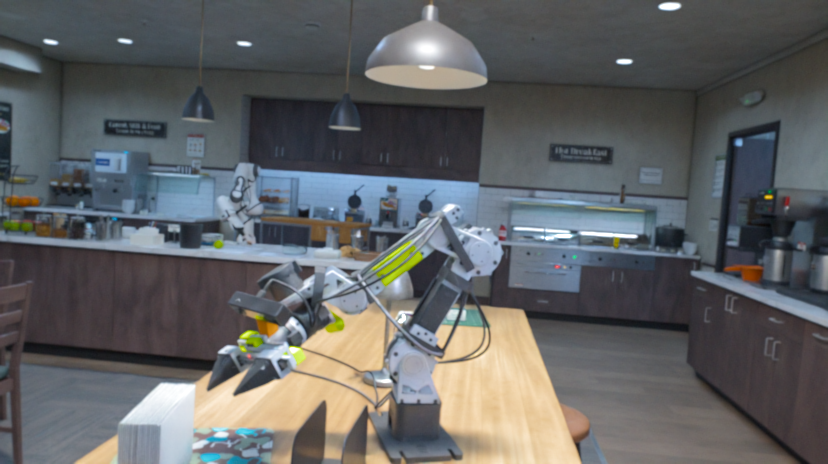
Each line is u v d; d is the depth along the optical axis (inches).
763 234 182.47
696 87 275.91
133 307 168.96
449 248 44.00
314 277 43.10
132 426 31.10
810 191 158.06
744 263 241.59
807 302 139.91
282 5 189.43
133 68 311.06
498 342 74.19
